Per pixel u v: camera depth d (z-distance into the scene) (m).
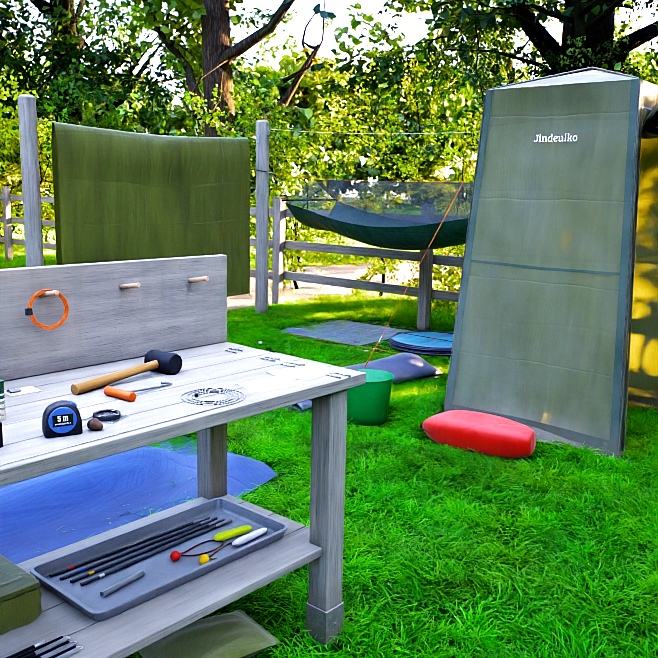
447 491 3.184
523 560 2.654
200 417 1.667
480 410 4.220
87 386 1.827
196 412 1.696
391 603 2.368
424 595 2.436
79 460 1.452
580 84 3.722
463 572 2.561
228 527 2.226
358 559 2.598
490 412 4.183
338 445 2.079
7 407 1.702
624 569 2.611
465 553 2.699
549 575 2.524
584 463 3.580
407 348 6.057
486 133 4.068
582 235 3.800
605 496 3.199
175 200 6.734
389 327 7.167
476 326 4.209
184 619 1.767
